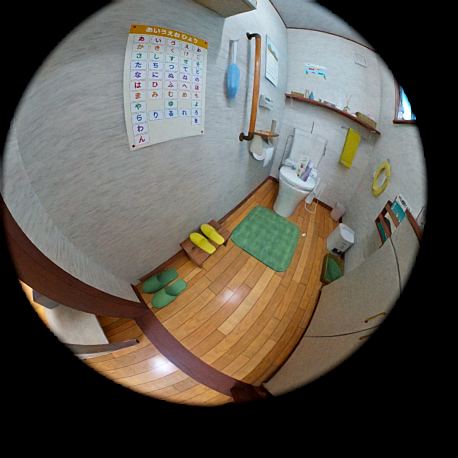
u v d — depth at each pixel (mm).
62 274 76
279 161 1490
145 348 185
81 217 219
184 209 594
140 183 361
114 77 142
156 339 261
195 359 189
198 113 399
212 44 242
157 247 552
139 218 409
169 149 391
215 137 532
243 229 962
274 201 1234
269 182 1638
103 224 292
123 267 411
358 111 400
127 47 101
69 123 113
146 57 160
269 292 539
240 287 588
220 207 889
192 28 152
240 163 825
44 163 83
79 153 170
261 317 408
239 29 226
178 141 403
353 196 801
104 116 184
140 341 216
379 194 325
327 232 875
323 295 358
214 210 838
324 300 314
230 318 424
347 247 533
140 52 137
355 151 634
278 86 772
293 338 227
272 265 689
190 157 479
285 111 1122
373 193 409
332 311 188
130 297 356
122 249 384
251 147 816
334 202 1070
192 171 524
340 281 302
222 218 993
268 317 400
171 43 167
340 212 919
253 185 1268
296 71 727
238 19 169
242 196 1147
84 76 76
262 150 784
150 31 97
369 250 276
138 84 201
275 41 404
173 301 491
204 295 544
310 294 451
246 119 645
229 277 646
